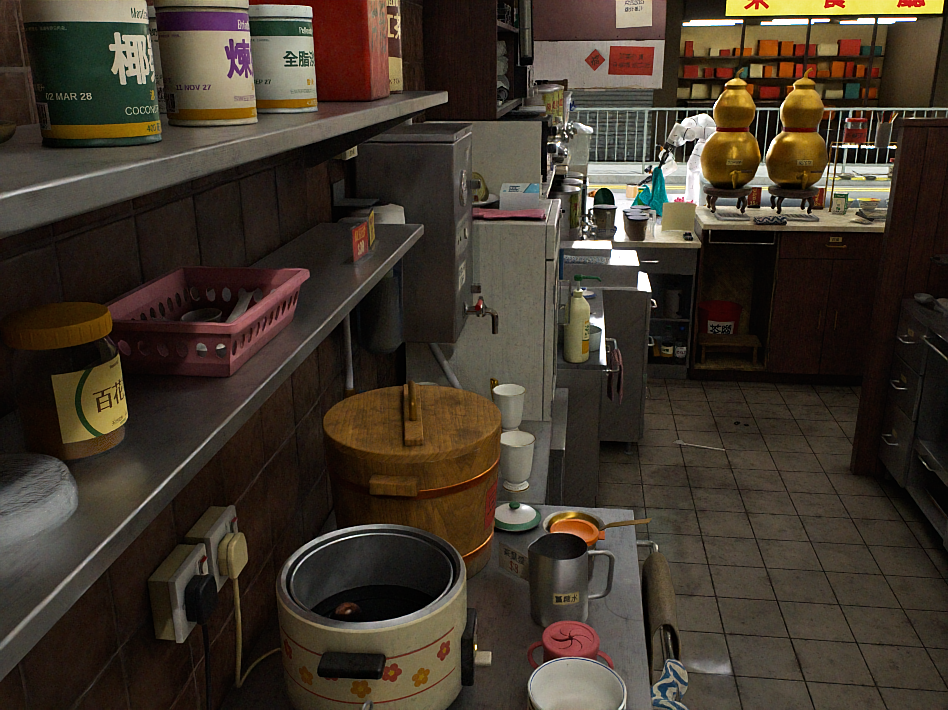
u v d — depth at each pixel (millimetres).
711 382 4874
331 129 854
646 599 1625
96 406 663
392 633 1124
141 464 667
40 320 650
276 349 931
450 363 2387
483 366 2378
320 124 818
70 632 879
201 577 1068
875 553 3185
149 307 948
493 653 1364
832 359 4717
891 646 2683
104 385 666
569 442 2929
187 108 732
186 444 702
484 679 1307
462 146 1940
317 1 1115
